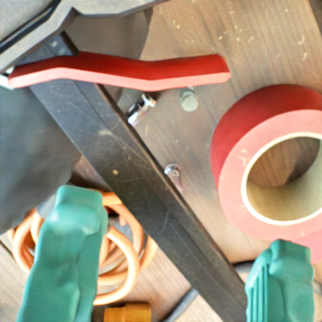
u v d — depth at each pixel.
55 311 0.099
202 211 0.376
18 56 0.112
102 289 0.423
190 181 0.359
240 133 0.289
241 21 0.290
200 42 0.298
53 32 0.110
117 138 0.139
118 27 0.163
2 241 0.387
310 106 0.281
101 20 0.152
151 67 0.127
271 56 0.305
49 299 0.102
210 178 0.358
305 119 0.279
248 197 0.327
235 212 0.317
